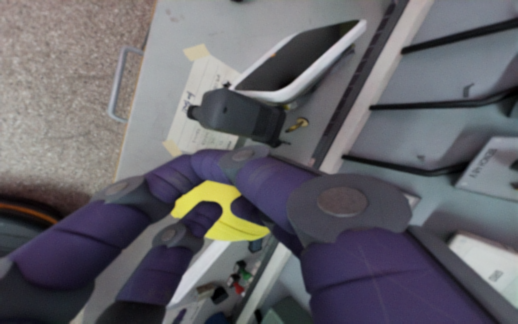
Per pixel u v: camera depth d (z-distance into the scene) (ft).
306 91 0.842
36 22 2.061
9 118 2.255
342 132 1.539
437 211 1.117
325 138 1.908
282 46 1.012
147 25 2.580
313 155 1.985
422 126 1.238
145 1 2.466
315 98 1.519
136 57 2.663
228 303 2.265
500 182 0.814
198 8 0.828
